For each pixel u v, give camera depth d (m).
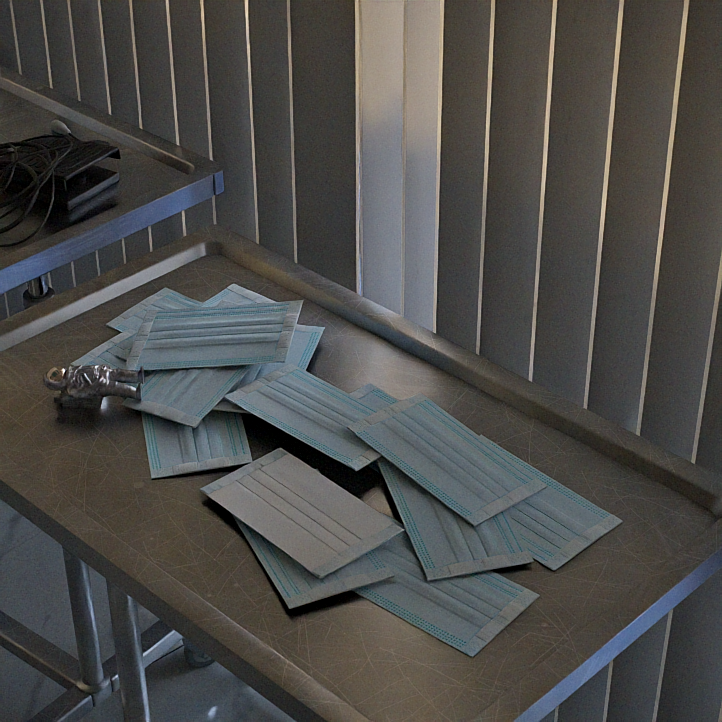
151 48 2.107
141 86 2.144
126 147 2.114
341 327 1.696
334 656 1.278
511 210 1.667
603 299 1.590
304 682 1.234
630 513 1.430
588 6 1.474
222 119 2.027
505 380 1.584
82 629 2.292
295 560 1.368
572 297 1.649
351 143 1.884
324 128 1.884
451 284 1.786
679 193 1.460
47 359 1.646
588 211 1.589
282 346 1.576
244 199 2.085
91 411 1.567
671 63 1.434
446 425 1.514
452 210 1.733
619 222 1.538
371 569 1.355
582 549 1.385
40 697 2.521
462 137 1.680
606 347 1.619
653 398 1.590
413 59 1.662
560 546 1.388
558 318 1.670
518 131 1.615
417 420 1.513
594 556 1.380
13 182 2.000
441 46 1.634
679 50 1.387
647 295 1.571
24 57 2.381
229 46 1.967
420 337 1.651
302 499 1.433
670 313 1.531
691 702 1.746
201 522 1.422
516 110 1.603
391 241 1.892
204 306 1.705
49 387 1.559
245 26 1.947
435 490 1.433
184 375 1.581
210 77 2.000
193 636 1.311
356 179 1.909
